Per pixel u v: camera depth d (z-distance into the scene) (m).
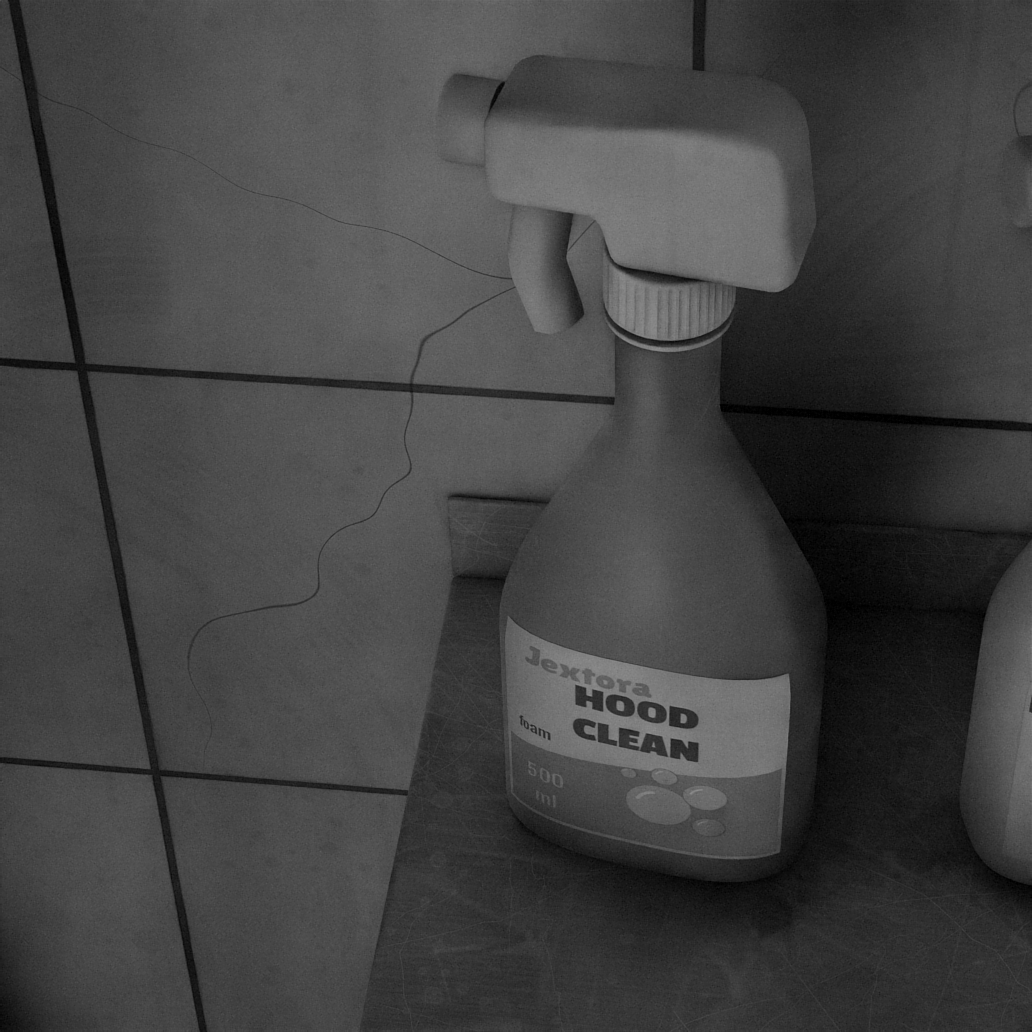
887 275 0.767
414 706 0.926
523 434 0.829
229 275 0.800
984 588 0.844
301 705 0.933
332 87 0.747
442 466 0.843
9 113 0.768
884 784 0.801
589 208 0.626
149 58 0.748
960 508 0.827
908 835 0.785
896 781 0.802
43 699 0.949
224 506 0.869
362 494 0.857
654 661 0.710
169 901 1.024
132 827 0.994
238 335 0.816
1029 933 0.757
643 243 0.628
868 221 0.755
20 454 0.864
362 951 1.030
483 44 0.730
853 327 0.782
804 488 0.830
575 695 0.729
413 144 0.757
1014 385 0.790
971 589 0.845
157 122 0.763
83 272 0.806
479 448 0.836
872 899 0.767
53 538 0.890
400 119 0.751
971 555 0.835
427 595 0.886
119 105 0.761
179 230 0.790
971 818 0.769
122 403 0.843
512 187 0.629
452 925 0.763
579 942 0.758
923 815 0.791
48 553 0.896
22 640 0.928
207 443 0.850
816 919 0.762
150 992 1.068
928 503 0.827
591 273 0.781
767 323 0.785
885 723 0.820
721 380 0.803
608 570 0.699
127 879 1.017
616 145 0.611
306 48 0.738
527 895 0.771
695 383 0.660
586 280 0.783
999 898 0.767
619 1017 0.737
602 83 0.621
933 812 0.792
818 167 0.744
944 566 0.840
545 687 0.733
